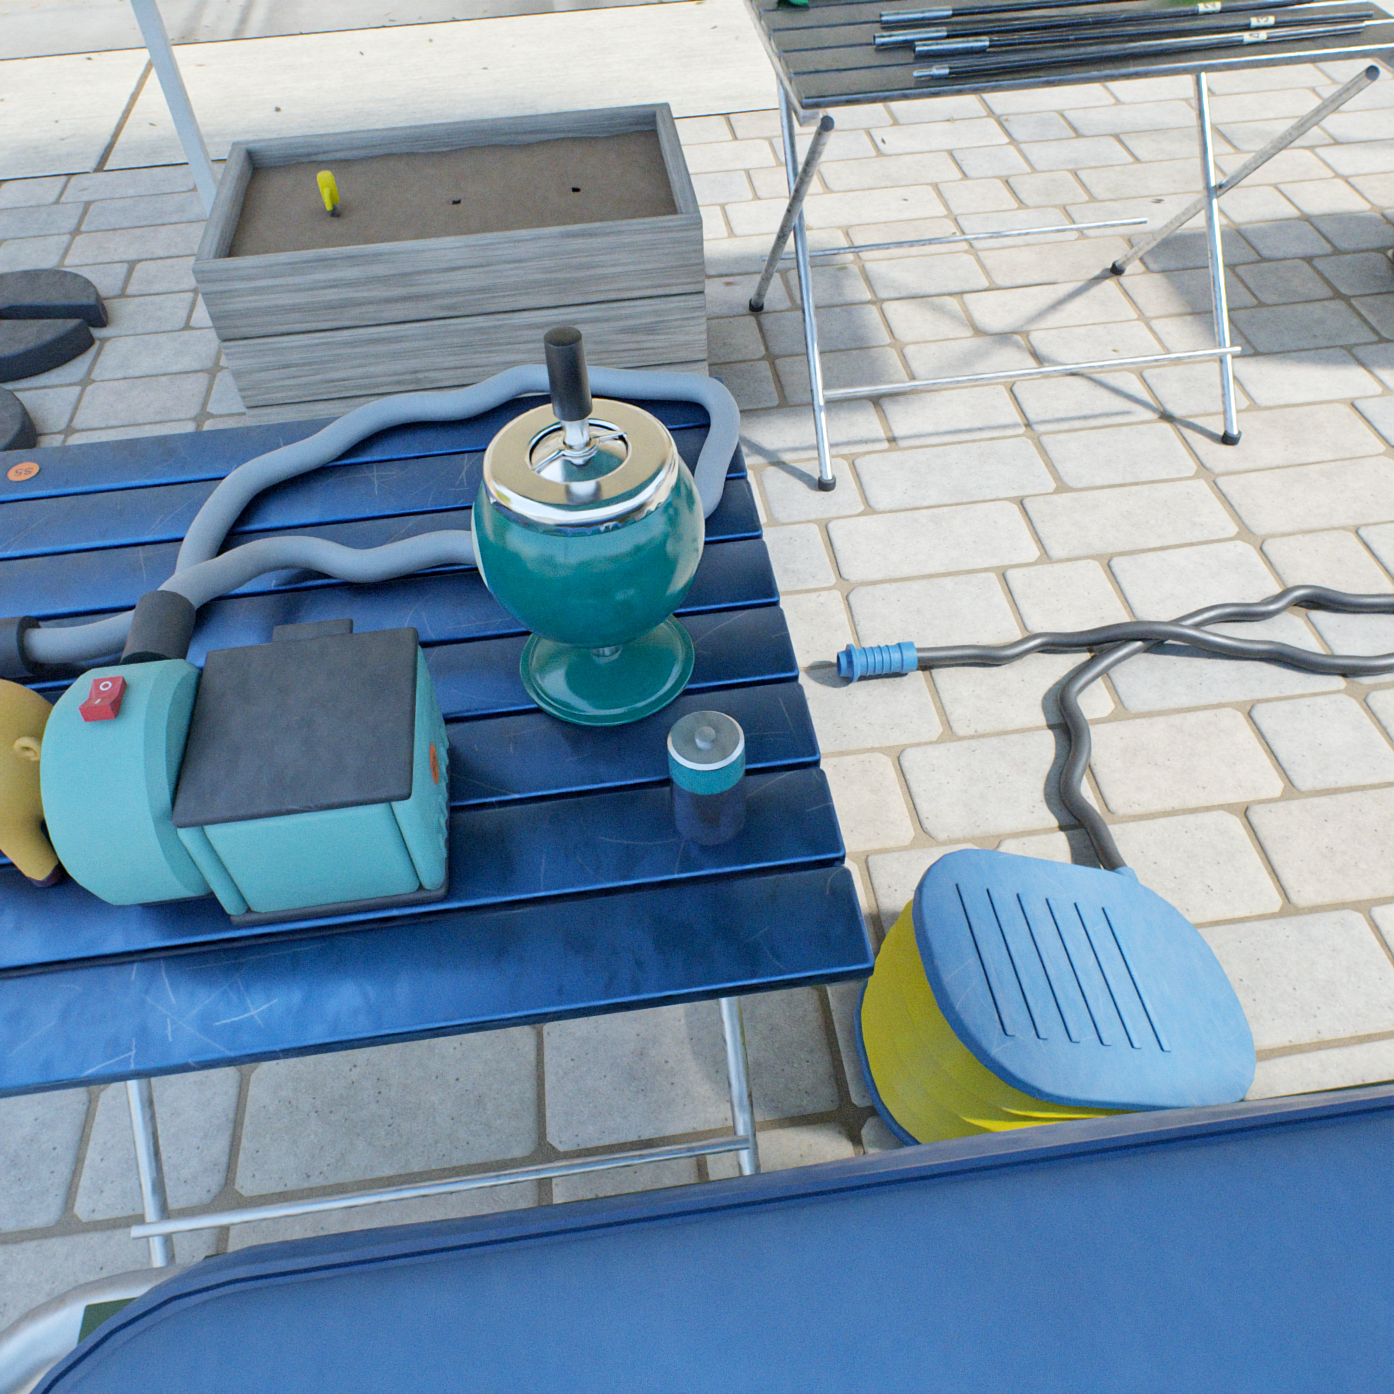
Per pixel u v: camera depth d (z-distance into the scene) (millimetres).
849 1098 911
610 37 2434
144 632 524
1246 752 1121
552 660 612
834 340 1631
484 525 523
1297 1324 340
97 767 462
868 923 1011
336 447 742
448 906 526
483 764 579
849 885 525
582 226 1252
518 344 1332
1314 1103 420
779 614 642
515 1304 357
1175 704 1165
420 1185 773
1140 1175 380
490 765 578
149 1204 791
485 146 1453
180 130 1545
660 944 508
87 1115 924
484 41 2444
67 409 1587
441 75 2328
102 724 468
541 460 515
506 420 774
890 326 1652
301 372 1322
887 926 1009
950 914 834
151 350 1678
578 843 545
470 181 1394
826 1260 361
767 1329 346
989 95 2168
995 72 1083
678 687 605
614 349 1353
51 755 465
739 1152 819
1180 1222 364
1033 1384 332
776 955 502
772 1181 409
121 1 2696
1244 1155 384
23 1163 897
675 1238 374
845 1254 363
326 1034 485
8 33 2580
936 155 2010
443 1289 363
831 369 1583
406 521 708
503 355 1340
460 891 530
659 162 1409
